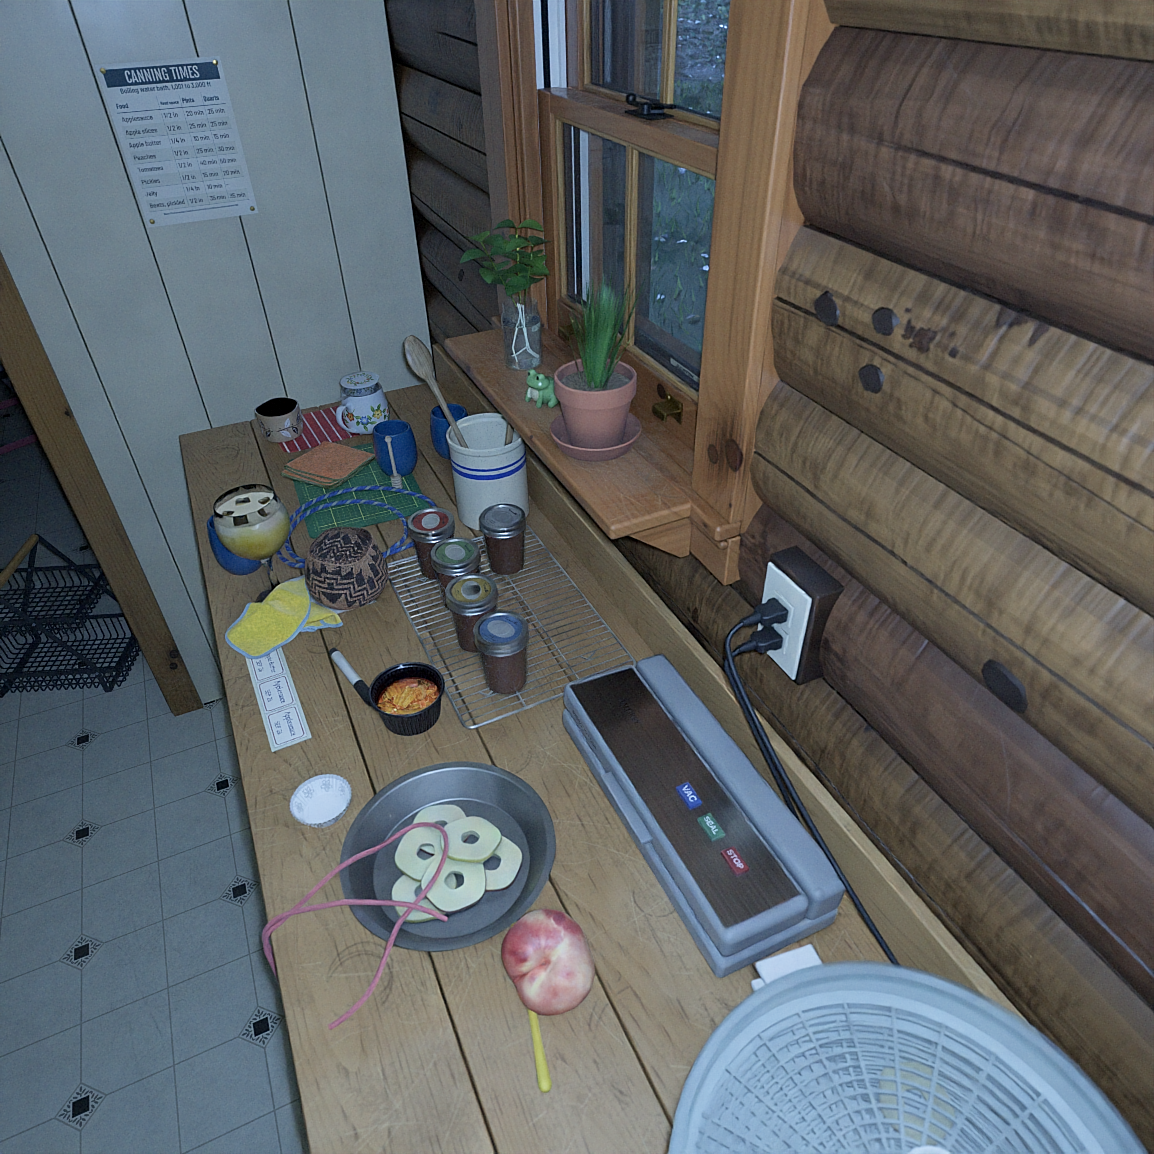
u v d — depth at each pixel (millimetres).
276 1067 1608
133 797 2119
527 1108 744
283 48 1585
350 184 1769
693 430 1056
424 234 1873
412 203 1868
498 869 923
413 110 1649
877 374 689
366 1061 778
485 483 1389
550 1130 730
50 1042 1653
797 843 856
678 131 922
